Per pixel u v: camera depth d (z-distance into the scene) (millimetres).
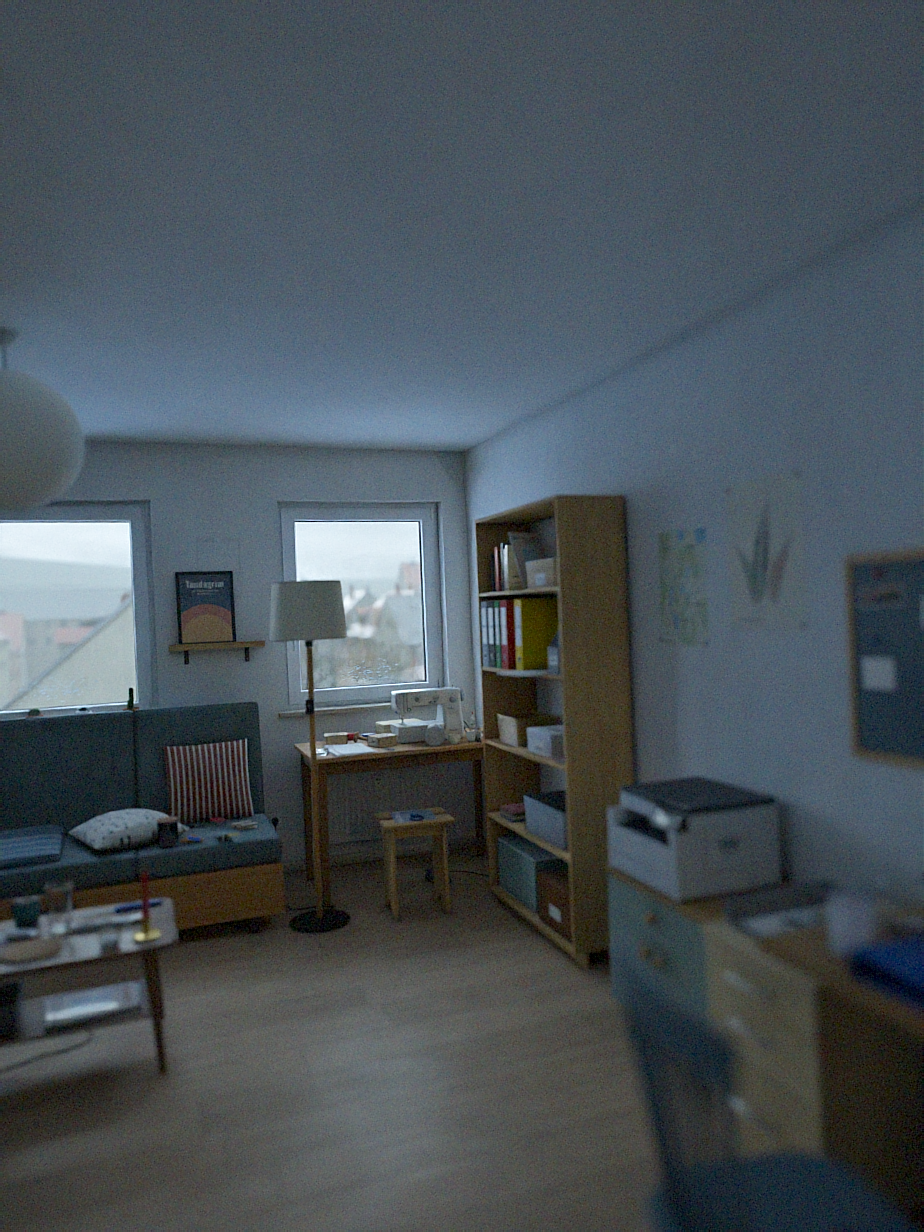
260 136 1753
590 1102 2554
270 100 1634
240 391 3706
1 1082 2813
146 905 2851
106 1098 2688
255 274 2450
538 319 2927
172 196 1986
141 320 2790
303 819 4975
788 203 2147
